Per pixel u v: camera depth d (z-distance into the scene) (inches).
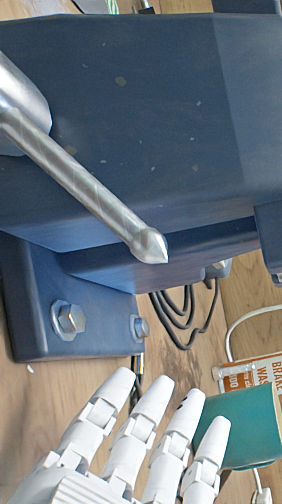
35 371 9.15
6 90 5.87
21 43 6.95
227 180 7.08
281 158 7.34
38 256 8.97
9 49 6.95
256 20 7.51
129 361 13.68
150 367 15.33
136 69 7.04
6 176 6.84
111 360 12.49
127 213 5.85
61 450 7.00
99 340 10.66
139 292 12.87
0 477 7.81
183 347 19.16
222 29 7.34
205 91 7.18
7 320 8.62
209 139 7.11
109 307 11.58
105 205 5.81
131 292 12.66
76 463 6.90
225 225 9.55
